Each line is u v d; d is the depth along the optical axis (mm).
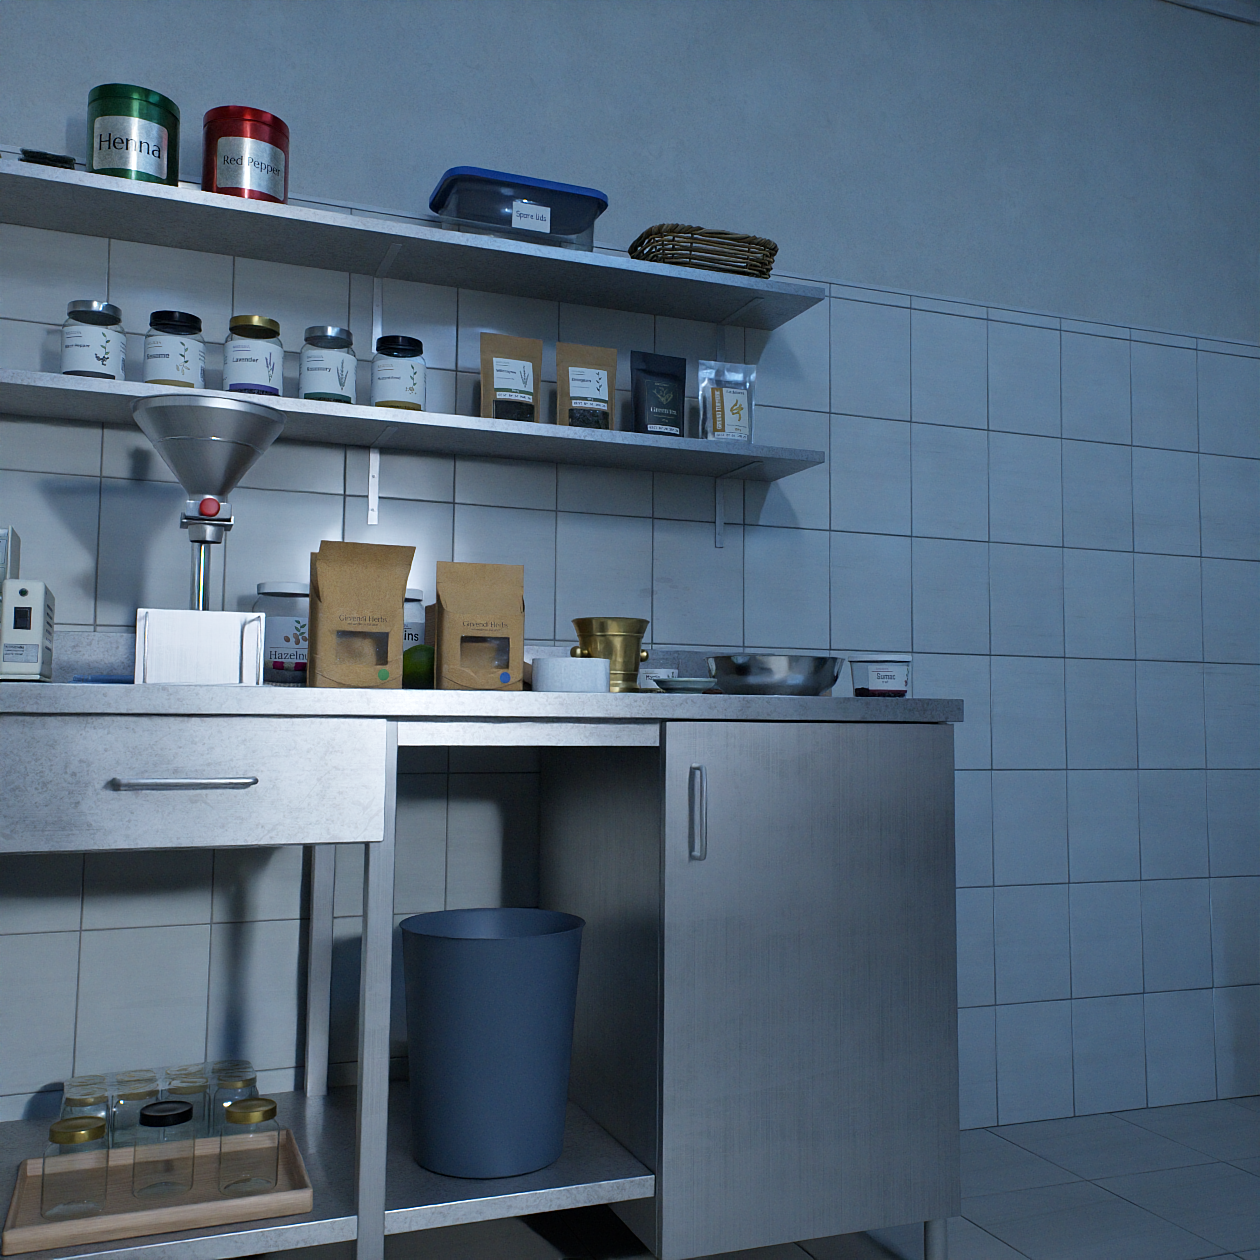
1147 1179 2417
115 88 2024
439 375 2368
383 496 2314
